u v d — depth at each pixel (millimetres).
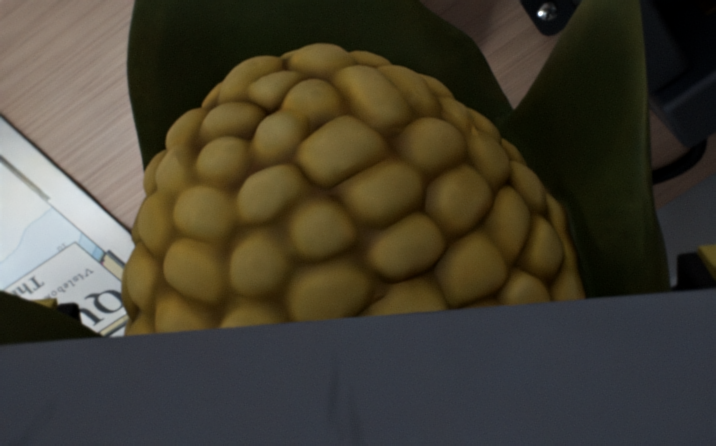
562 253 90
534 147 104
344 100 86
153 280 88
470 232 85
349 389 52
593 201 92
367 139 82
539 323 56
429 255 82
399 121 84
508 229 86
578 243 93
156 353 56
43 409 52
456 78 109
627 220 89
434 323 57
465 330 56
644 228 89
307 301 81
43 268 447
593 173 93
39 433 51
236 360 55
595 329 55
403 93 87
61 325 104
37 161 418
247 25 107
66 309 113
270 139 83
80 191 431
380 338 56
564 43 100
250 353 55
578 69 98
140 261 89
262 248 81
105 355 56
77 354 57
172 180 87
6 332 96
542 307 57
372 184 81
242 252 82
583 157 95
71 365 56
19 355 57
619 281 91
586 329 55
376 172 82
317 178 82
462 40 108
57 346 58
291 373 53
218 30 107
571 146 97
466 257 83
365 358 54
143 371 55
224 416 50
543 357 53
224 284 83
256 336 57
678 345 53
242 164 84
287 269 81
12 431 51
